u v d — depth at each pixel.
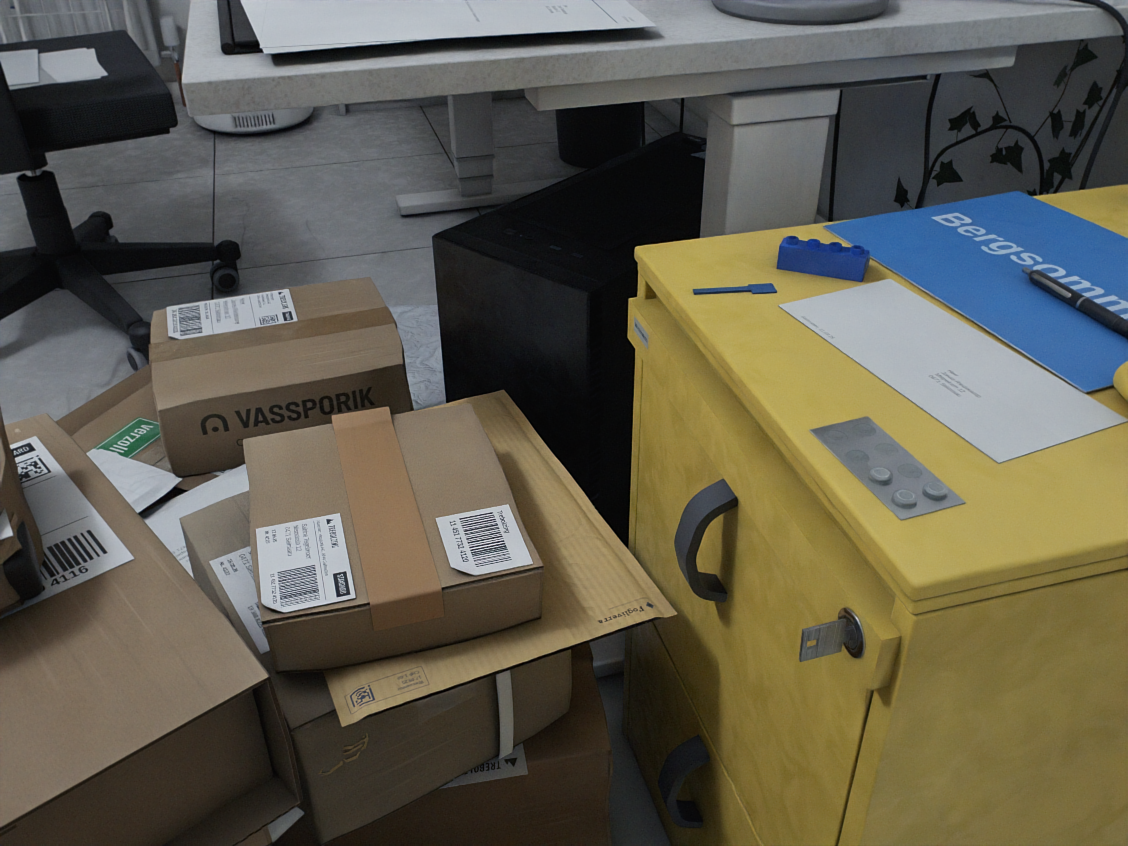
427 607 0.688
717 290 0.737
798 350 0.668
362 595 0.680
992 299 0.718
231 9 0.848
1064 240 0.800
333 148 2.774
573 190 1.209
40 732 0.445
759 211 0.912
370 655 0.698
